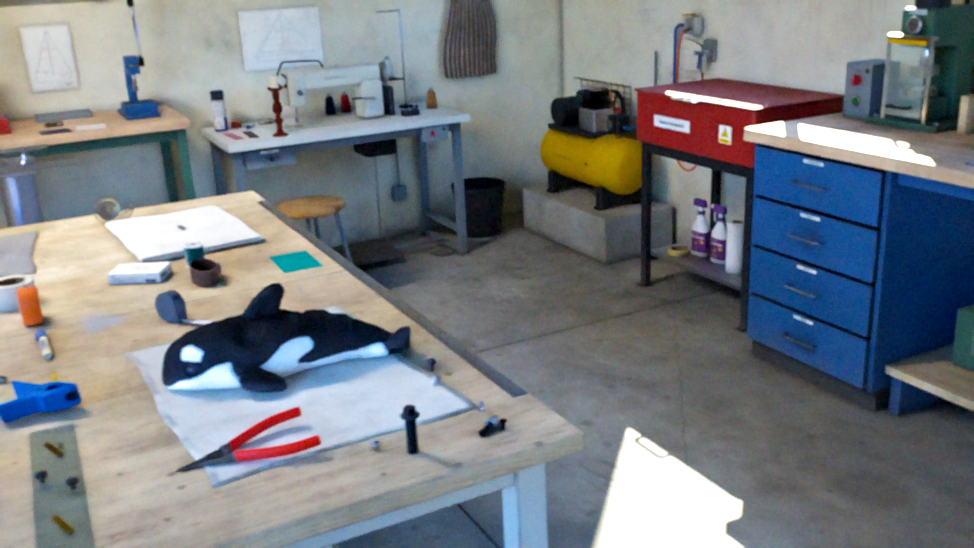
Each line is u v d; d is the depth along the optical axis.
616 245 4.883
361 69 4.800
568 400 3.440
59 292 2.043
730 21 4.407
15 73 4.390
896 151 2.972
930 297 3.226
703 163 3.998
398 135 4.792
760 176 3.454
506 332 4.076
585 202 5.139
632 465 2.992
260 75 4.916
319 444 1.322
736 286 4.012
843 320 3.233
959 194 2.803
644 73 5.050
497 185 5.554
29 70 4.406
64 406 1.484
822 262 3.267
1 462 1.345
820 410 3.281
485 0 5.330
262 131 4.651
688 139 4.018
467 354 1.627
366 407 1.455
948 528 2.603
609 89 4.925
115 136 4.116
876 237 3.049
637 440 3.141
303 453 1.327
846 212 3.132
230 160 4.960
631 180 4.866
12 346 1.760
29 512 1.217
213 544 1.132
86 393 1.551
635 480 2.908
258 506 1.206
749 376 3.560
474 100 5.531
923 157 2.877
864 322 3.153
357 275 2.056
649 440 3.137
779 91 4.002
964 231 3.218
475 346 3.947
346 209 5.337
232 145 4.362
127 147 4.705
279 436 1.379
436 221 5.625
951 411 3.231
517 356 3.831
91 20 4.479
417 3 5.211
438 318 4.268
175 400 1.503
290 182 5.143
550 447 1.330
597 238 4.902
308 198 4.418
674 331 4.002
